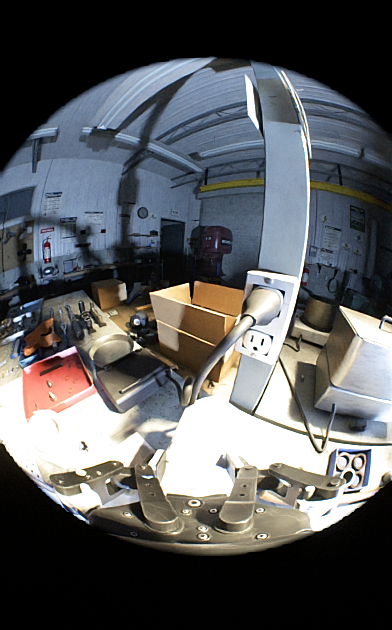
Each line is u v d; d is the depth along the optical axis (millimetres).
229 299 582
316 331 464
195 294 660
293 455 149
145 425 204
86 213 1895
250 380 243
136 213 2846
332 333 307
